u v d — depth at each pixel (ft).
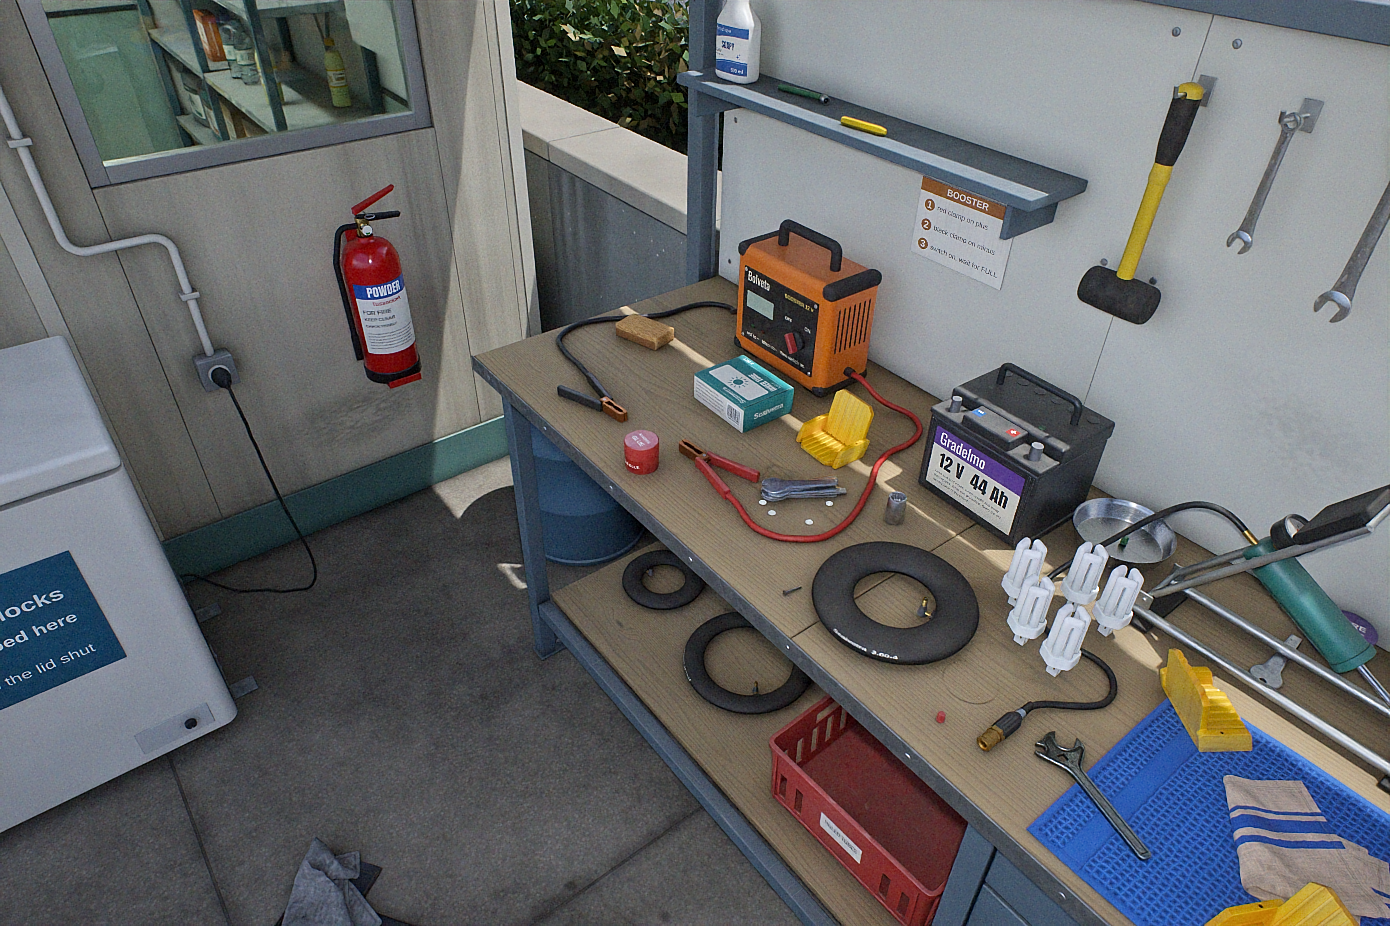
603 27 10.768
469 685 7.455
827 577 4.225
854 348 5.529
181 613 6.245
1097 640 4.072
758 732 6.299
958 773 3.506
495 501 9.361
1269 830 3.295
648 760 6.917
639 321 6.196
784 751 5.778
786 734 5.683
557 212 8.942
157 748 6.650
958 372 5.447
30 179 6.105
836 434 5.251
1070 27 4.155
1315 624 3.608
